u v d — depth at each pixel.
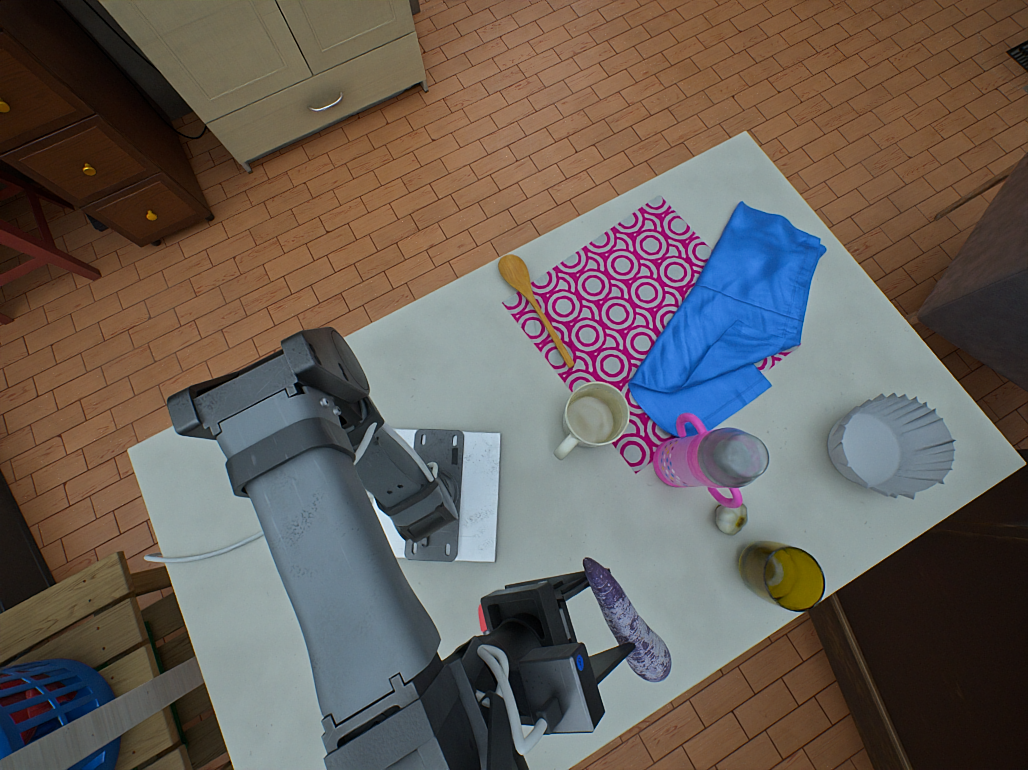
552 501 0.668
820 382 0.705
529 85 1.798
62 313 1.588
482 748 0.260
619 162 1.701
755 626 0.621
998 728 0.723
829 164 1.681
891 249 1.590
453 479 0.654
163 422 1.482
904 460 0.666
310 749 0.595
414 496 0.474
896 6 1.865
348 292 1.587
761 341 0.714
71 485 1.437
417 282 1.592
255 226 1.661
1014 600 0.640
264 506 0.246
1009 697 0.689
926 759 0.900
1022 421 1.431
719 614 0.626
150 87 1.655
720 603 0.629
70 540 1.394
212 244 1.645
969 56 1.794
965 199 1.496
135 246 1.649
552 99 1.779
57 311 1.590
